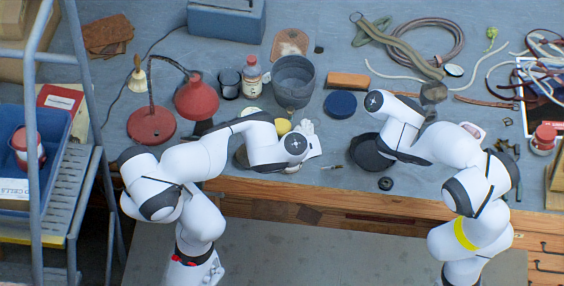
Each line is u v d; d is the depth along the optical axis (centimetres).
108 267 379.1
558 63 402.2
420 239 374.5
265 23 412.7
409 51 405.9
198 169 309.3
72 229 328.4
